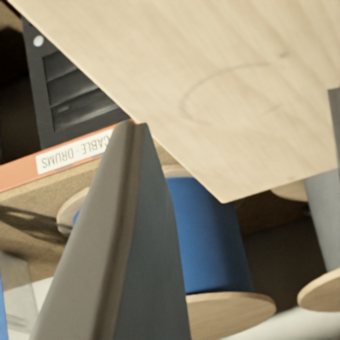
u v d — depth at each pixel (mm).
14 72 1823
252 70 392
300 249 1496
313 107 439
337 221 1175
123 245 64
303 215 1473
